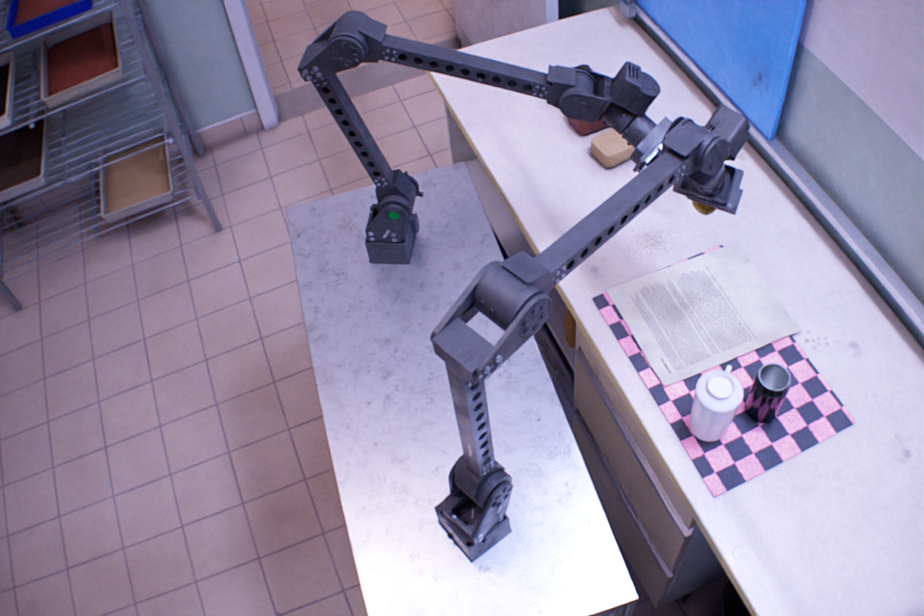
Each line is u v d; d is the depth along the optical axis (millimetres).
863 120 1504
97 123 2932
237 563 2199
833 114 1587
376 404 1512
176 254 2921
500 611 1270
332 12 3856
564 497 1393
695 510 1365
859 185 1590
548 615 1264
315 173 3158
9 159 2579
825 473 1395
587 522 1363
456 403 1050
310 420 2493
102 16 2564
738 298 1632
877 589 1257
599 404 1827
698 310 1615
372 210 1672
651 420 1474
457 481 1235
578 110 1364
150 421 2487
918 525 1322
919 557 1286
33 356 2643
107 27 2566
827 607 1244
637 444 1661
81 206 3097
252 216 3028
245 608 2117
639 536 1907
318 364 1567
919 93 1330
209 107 3141
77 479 2351
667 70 2088
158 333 2702
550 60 2120
